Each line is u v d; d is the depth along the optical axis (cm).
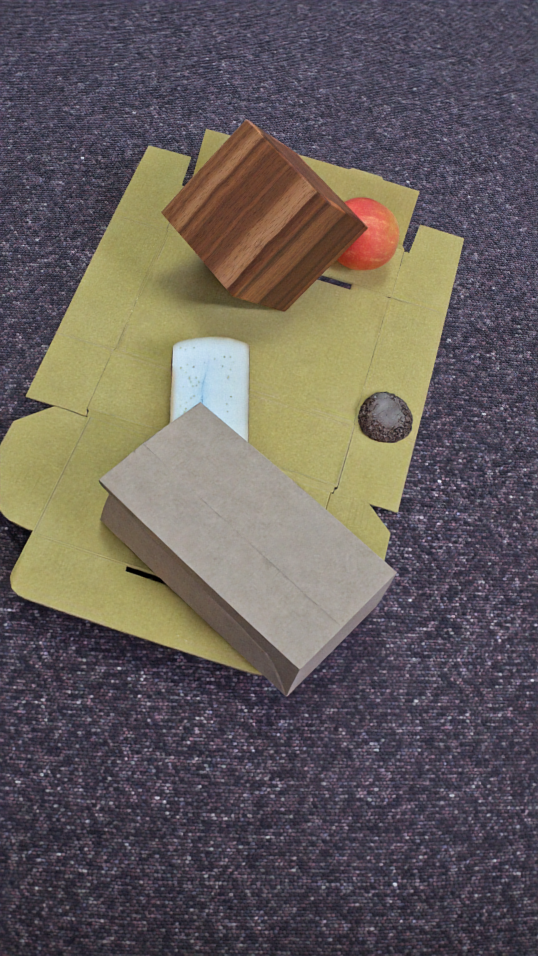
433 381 101.7
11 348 98.3
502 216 112.1
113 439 94.2
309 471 95.6
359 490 95.0
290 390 99.2
